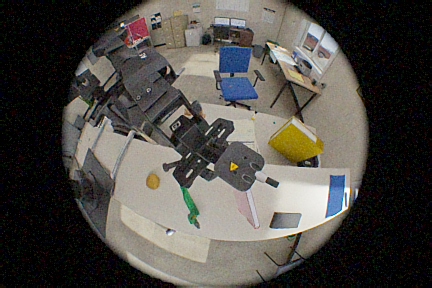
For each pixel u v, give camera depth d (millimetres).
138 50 2947
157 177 308
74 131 1235
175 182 327
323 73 916
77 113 1404
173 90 109
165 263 694
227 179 105
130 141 377
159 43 3189
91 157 309
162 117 118
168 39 2616
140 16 1629
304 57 1308
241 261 774
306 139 425
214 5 1675
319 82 1068
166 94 107
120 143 376
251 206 169
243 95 1229
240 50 1015
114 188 292
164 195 306
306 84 1104
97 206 214
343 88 583
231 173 107
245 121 763
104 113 164
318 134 1167
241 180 103
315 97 1229
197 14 2049
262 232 251
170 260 742
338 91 691
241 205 235
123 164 339
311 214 251
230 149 118
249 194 179
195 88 1953
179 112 805
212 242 948
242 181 103
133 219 986
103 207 223
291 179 326
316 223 224
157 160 355
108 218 873
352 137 506
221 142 180
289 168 344
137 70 97
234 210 292
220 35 1926
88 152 318
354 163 426
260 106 1795
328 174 316
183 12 1925
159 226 1004
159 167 345
